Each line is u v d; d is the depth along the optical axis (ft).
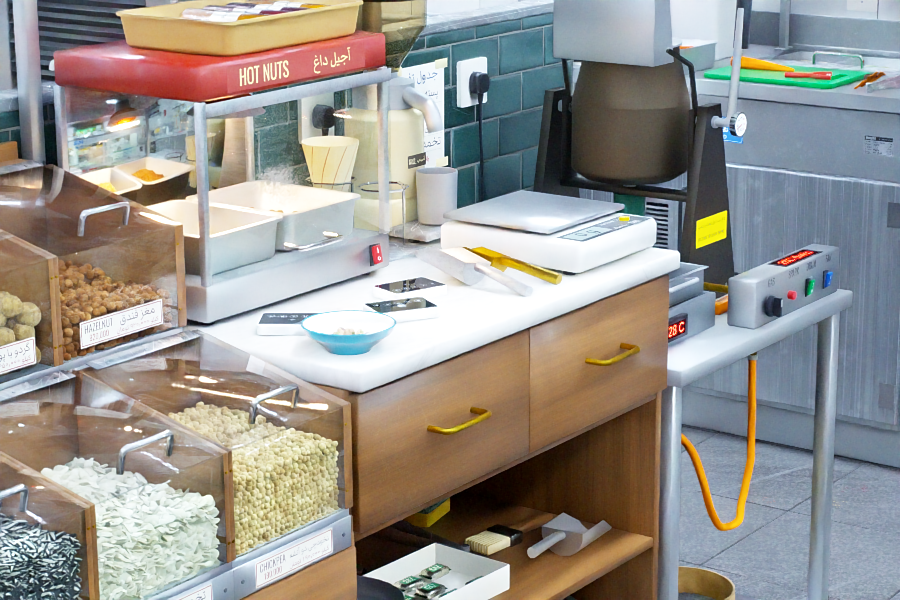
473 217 10.670
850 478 16.303
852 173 16.049
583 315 10.286
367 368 8.874
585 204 10.960
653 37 11.962
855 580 14.296
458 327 9.497
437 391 9.361
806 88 16.154
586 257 10.350
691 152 12.293
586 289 10.205
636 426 11.245
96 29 11.356
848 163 16.051
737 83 12.110
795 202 16.381
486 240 10.621
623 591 11.525
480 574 10.749
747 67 16.870
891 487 16.098
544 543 10.835
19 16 9.610
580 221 10.631
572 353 10.253
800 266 12.244
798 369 16.676
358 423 8.925
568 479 11.586
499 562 10.650
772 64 16.783
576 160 12.489
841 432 16.769
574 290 10.139
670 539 11.424
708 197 12.299
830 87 16.111
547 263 10.428
